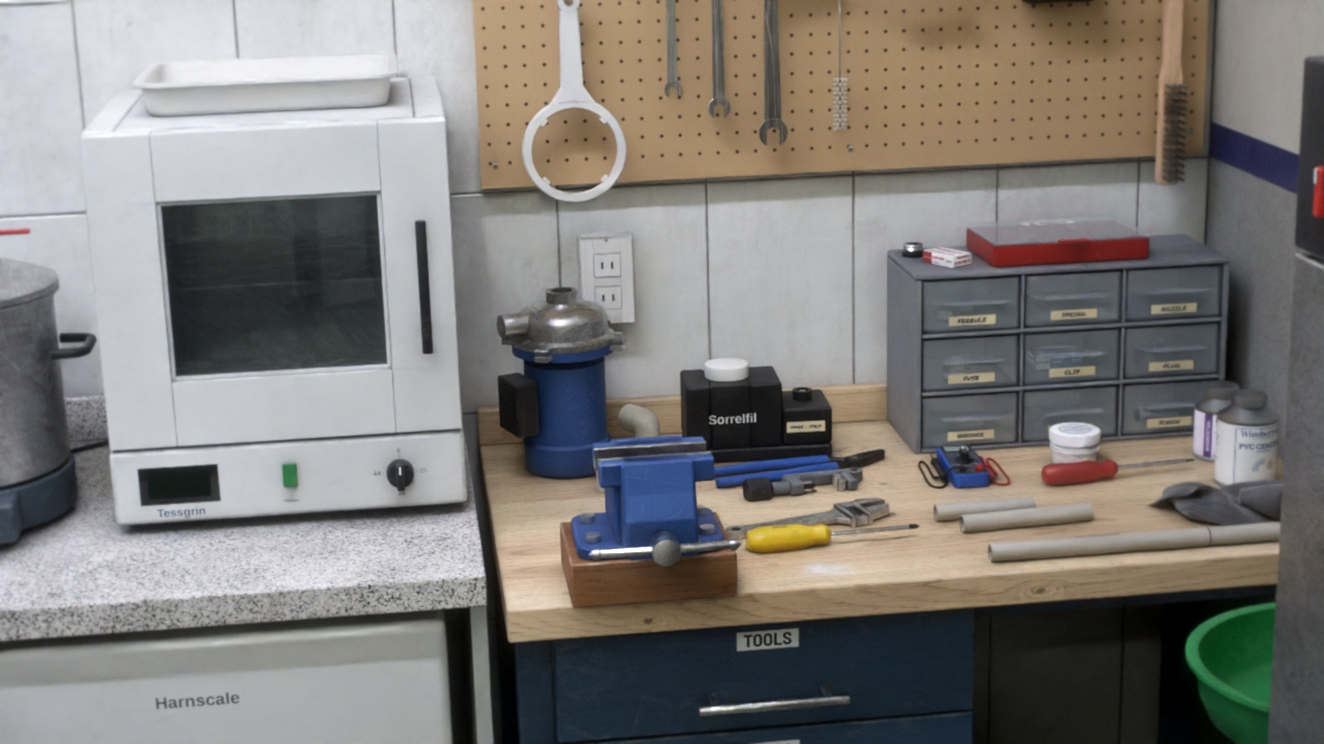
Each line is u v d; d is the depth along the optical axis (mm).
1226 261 2734
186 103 2388
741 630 2340
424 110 2389
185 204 2310
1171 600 2425
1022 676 3058
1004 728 3076
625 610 2279
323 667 2264
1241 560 2362
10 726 2235
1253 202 2750
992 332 2717
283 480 2397
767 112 2726
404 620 2275
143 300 2327
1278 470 2645
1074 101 2814
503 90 2709
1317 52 2533
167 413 2364
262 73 2581
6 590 2241
